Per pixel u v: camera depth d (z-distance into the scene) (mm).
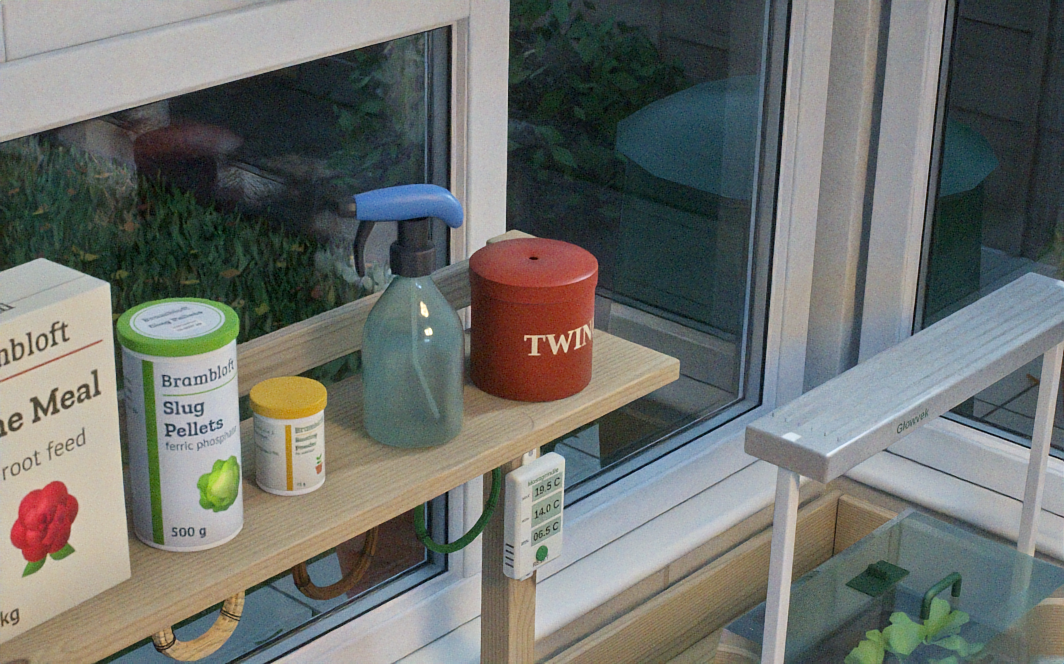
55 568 1324
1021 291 2057
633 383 1696
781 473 1754
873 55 2318
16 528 1287
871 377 1860
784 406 1790
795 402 1800
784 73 2271
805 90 2276
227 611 1584
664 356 1744
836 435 1747
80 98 1519
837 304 2440
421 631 2032
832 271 2430
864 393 1827
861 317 2476
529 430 1608
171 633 1540
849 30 2311
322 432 1499
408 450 1571
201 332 1369
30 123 1491
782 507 1765
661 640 2208
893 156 2332
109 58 1529
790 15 2243
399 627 2003
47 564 1317
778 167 2316
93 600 1357
